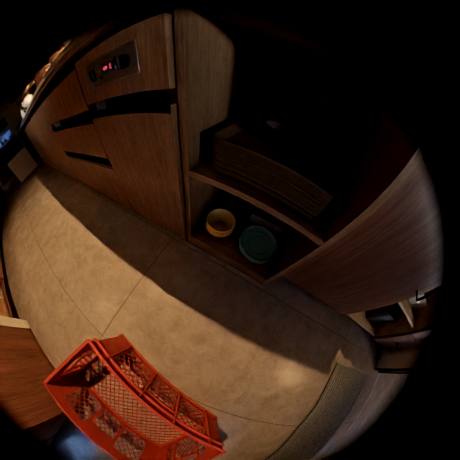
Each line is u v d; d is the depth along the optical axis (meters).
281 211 0.296
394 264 0.150
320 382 0.412
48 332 0.520
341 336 0.506
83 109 0.239
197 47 0.081
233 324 0.588
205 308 0.618
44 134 0.488
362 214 0.150
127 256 0.712
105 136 0.332
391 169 0.062
